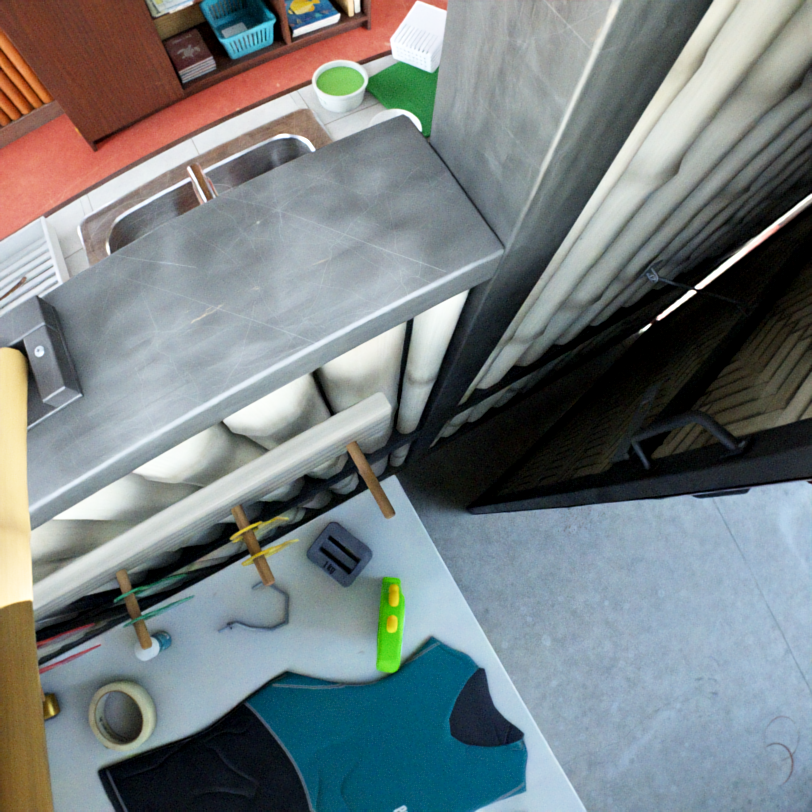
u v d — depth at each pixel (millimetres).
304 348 265
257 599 660
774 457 278
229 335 266
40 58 1286
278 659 644
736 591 1445
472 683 641
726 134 307
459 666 645
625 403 922
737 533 1486
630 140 238
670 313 1421
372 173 290
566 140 195
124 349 262
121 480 342
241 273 273
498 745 622
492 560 1454
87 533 399
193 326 266
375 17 1904
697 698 1371
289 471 382
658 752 1333
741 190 485
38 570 415
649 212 414
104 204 716
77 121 1546
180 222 280
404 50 743
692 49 178
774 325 535
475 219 285
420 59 744
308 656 646
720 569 1460
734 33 195
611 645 1406
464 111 242
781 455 272
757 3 180
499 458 1518
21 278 660
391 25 1894
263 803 594
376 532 684
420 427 849
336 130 752
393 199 286
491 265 291
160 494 417
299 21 1735
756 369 461
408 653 651
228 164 743
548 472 977
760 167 440
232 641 646
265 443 453
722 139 312
